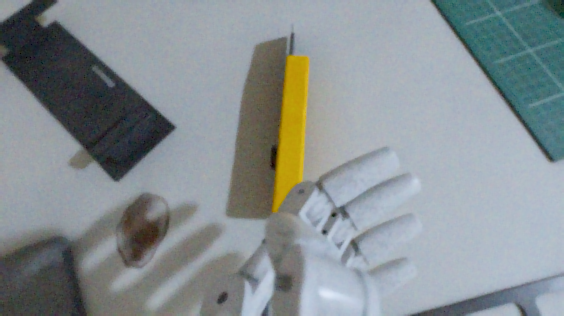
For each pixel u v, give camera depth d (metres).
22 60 0.281
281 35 0.282
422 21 0.281
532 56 0.257
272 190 0.227
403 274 0.127
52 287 0.199
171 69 0.273
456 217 0.214
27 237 0.223
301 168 0.199
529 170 0.224
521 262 0.201
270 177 0.231
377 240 0.121
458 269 0.201
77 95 0.264
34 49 0.285
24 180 0.240
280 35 0.282
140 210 0.226
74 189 0.235
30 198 0.234
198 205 0.226
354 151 0.236
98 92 0.264
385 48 0.271
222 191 0.229
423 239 0.209
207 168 0.236
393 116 0.246
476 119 0.241
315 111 0.251
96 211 0.228
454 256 0.204
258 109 0.254
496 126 0.238
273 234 0.063
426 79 0.257
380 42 0.274
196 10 0.299
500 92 0.249
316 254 0.052
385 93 0.254
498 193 0.219
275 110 0.253
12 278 0.199
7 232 0.225
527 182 0.221
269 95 0.258
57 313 0.194
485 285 0.197
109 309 0.202
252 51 0.277
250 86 0.263
